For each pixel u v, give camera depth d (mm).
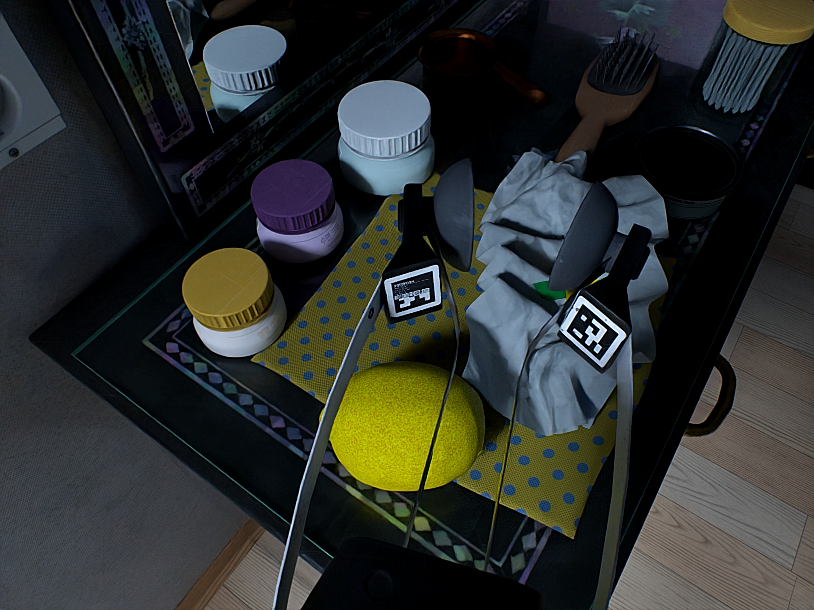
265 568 990
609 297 172
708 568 980
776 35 469
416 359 407
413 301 191
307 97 508
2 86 325
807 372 1186
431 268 183
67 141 399
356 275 450
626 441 154
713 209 467
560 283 193
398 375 323
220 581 974
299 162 446
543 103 554
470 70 573
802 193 1472
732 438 1108
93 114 406
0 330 424
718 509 1034
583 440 371
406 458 306
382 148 458
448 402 315
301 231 431
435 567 130
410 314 194
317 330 422
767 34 471
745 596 955
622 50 579
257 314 385
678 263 459
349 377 176
